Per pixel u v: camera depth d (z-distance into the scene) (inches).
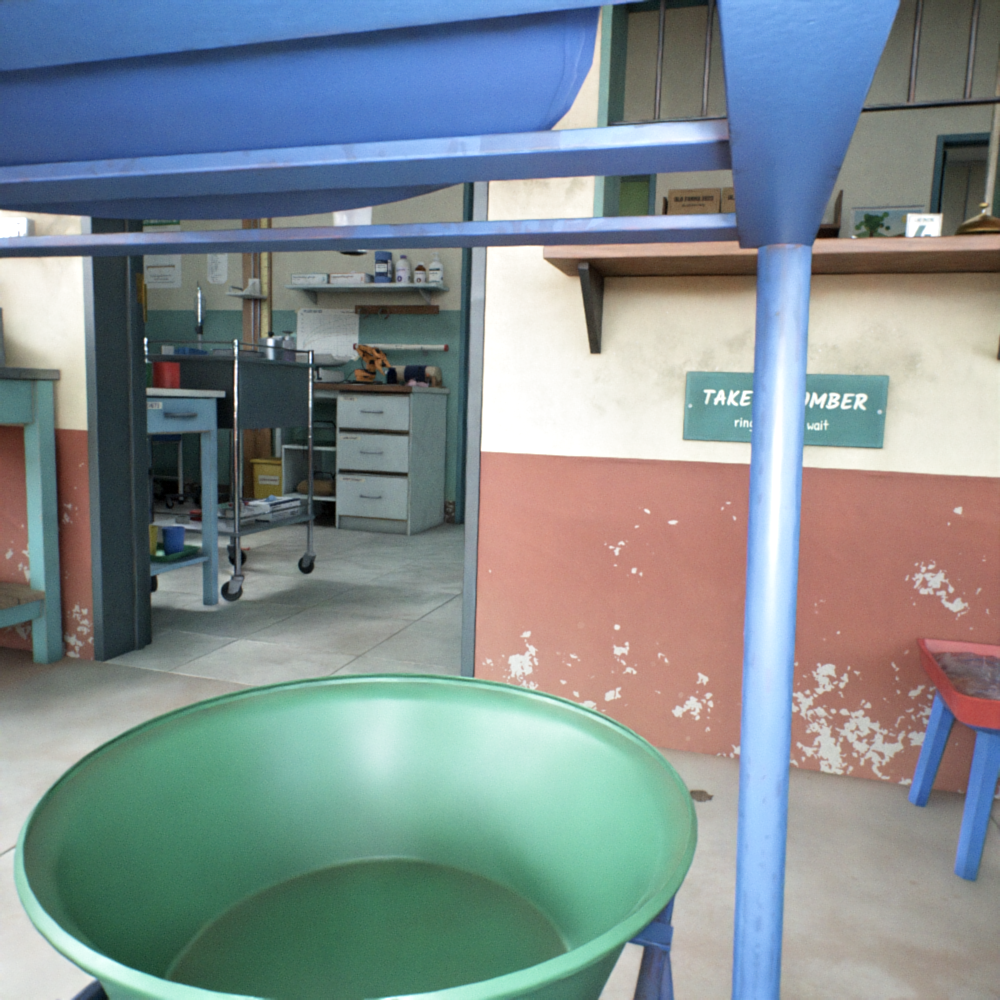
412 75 6.38
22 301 83.93
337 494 174.75
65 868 15.39
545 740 22.43
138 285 86.82
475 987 11.49
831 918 46.57
